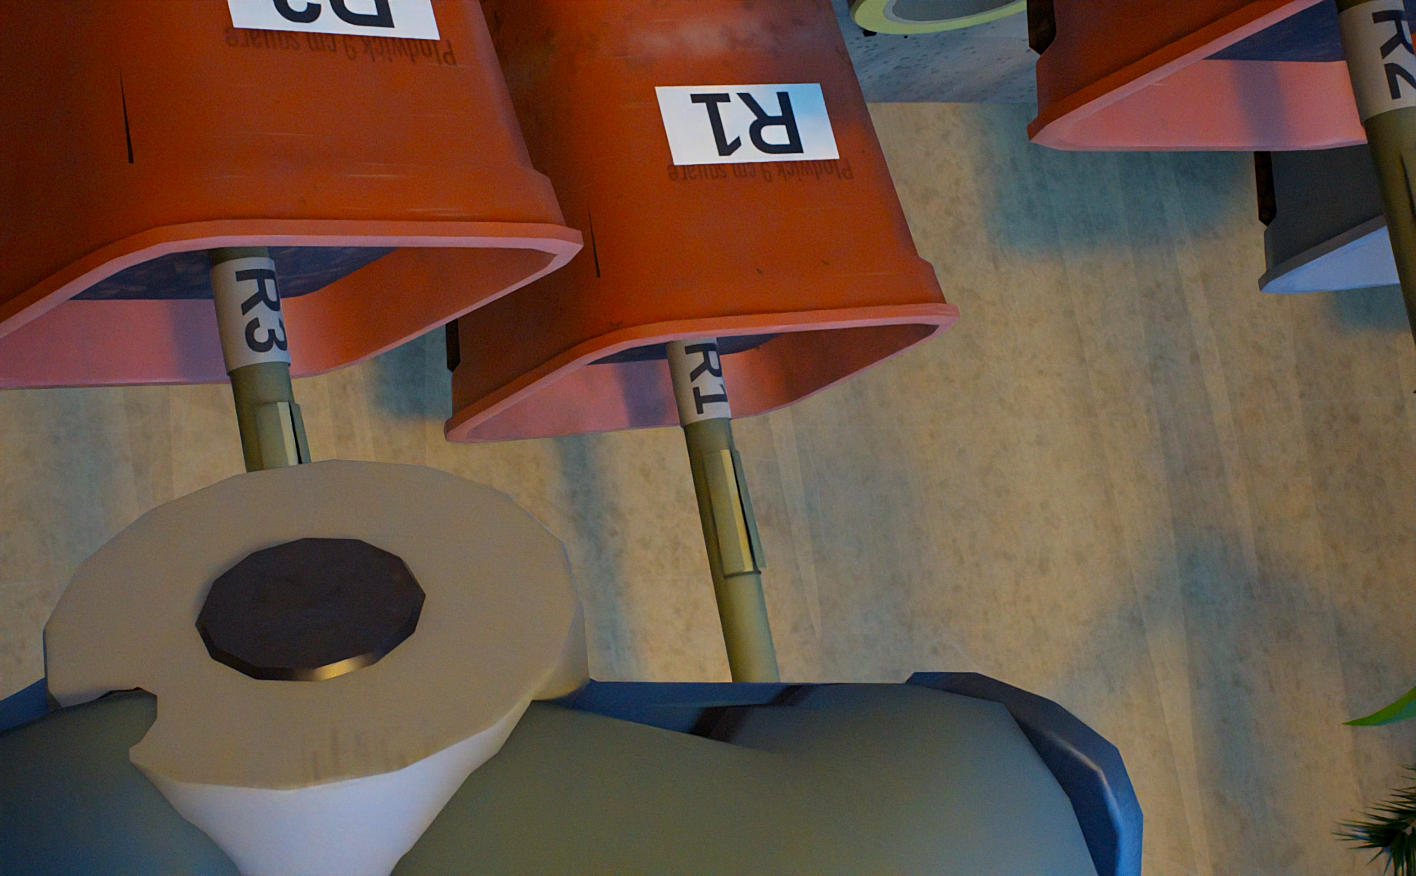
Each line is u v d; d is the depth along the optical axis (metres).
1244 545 0.878
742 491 0.650
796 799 0.131
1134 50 0.483
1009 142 0.867
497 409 0.644
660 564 0.765
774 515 0.789
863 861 0.129
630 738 0.134
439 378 0.743
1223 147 0.535
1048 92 0.502
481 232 0.499
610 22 0.627
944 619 0.811
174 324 0.559
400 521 0.147
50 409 0.685
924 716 0.136
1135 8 0.483
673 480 0.774
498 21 0.651
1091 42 0.491
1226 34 0.464
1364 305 0.931
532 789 0.134
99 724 0.135
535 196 0.513
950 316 0.642
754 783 0.132
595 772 0.134
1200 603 0.863
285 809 0.132
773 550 0.786
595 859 0.132
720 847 0.131
